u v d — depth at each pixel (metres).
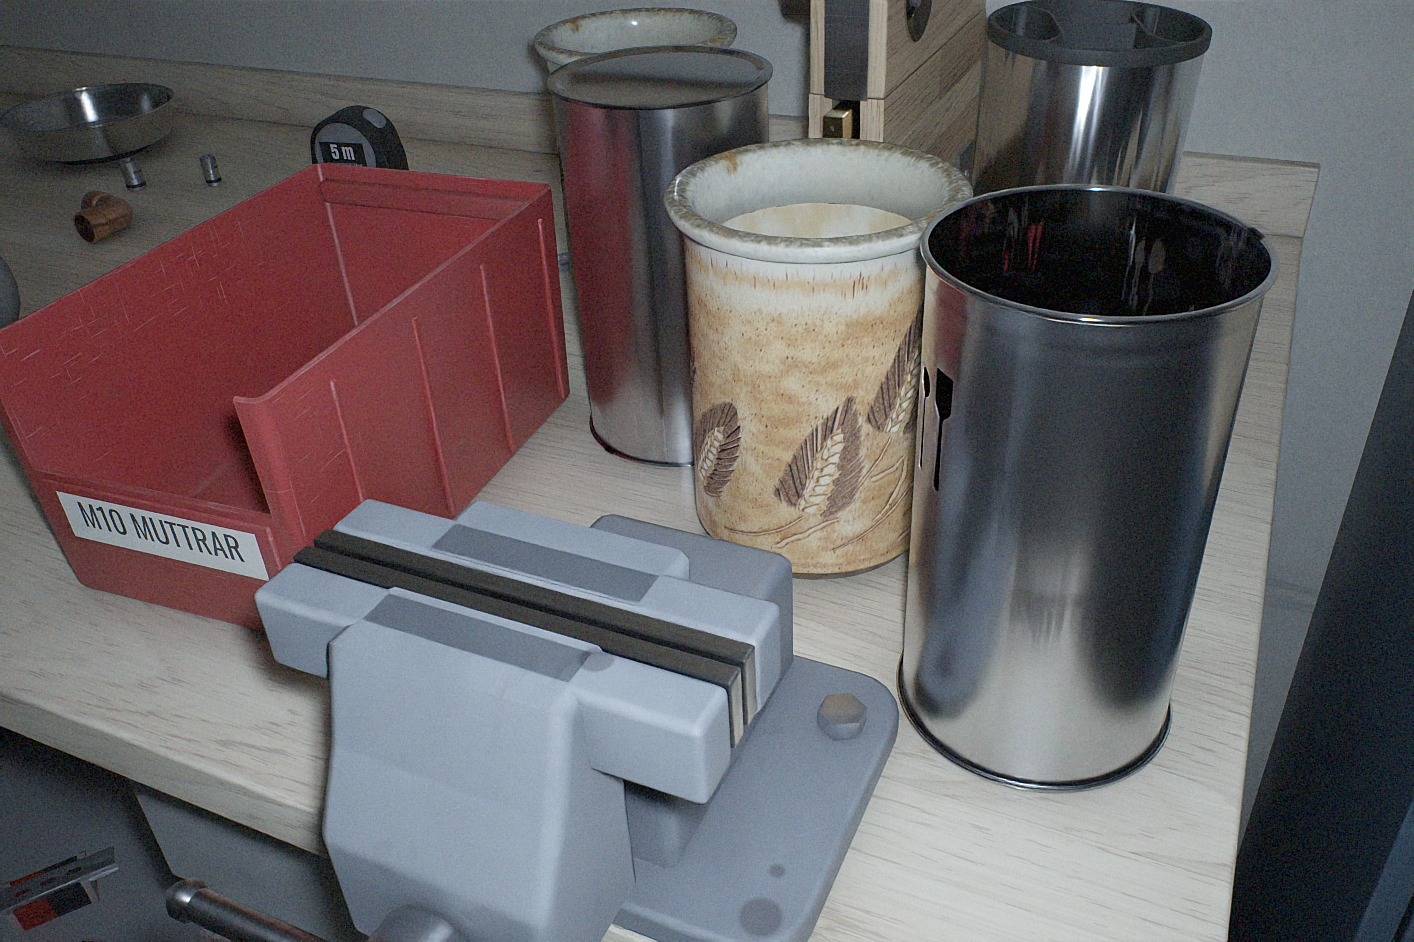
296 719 0.464
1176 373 0.326
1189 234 0.385
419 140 1.088
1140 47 0.629
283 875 0.591
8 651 0.506
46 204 0.986
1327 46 0.756
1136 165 0.627
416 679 0.302
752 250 0.430
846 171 0.518
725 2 0.910
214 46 1.153
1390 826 0.533
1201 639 0.479
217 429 0.607
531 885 0.300
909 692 0.448
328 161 0.952
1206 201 0.824
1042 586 0.370
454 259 0.529
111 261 0.873
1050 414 0.337
